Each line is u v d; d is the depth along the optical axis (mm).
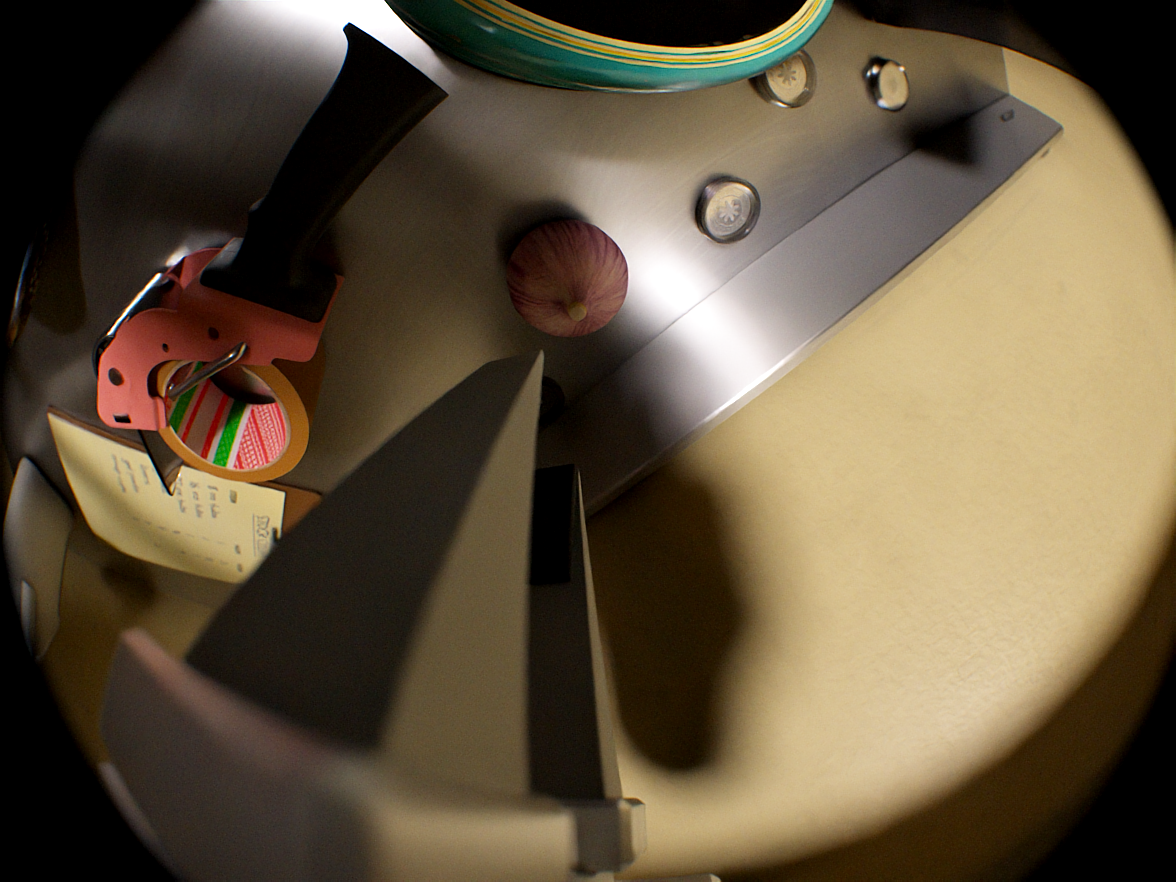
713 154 165
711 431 233
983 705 89
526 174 149
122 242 50
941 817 69
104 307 60
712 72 89
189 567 231
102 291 54
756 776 144
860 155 176
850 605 155
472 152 131
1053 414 104
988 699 88
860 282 183
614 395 264
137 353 66
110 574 162
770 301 216
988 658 98
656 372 250
